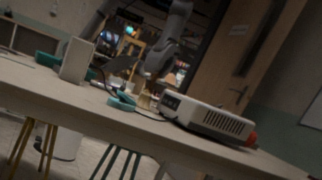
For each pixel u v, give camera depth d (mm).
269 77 2835
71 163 2550
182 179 3024
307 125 2310
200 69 3229
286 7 2319
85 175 2407
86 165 2639
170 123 1001
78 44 1029
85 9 2989
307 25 2582
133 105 887
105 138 725
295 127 2421
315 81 2363
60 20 3023
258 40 3120
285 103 2579
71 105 646
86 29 1199
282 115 2574
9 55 1246
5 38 3046
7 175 1923
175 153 755
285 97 2596
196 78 3258
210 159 725
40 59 1346
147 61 1104
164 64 1115
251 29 2630
